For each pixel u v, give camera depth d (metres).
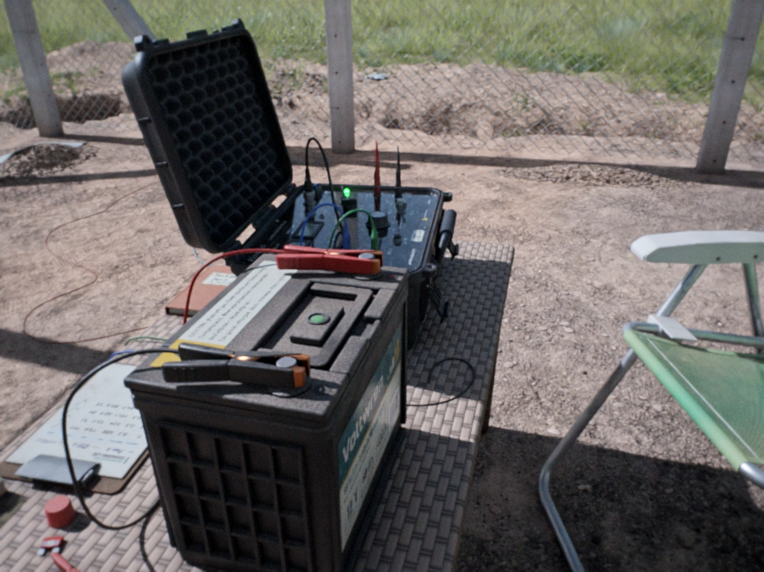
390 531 0.627
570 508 1.244
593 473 1.329
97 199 3.020
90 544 0.618
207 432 0.496
